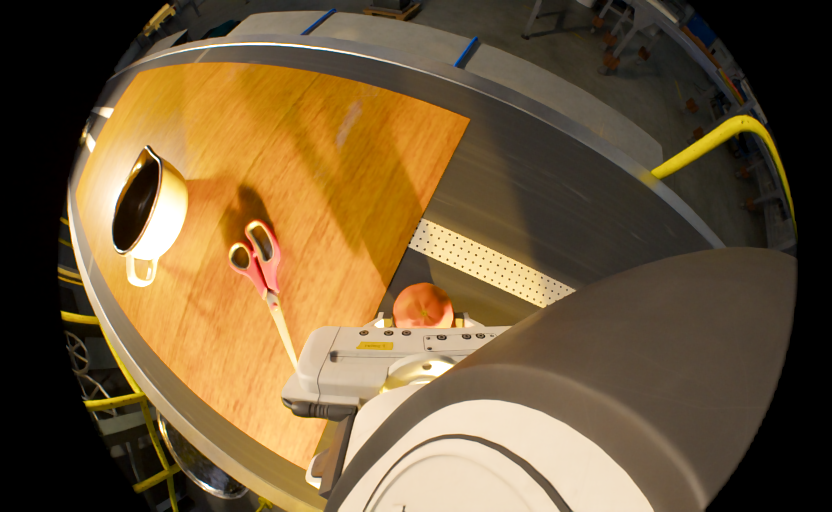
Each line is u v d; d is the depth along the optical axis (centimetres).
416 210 31.4
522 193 32.7
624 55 174.7
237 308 28.2
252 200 30.6
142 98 33.8
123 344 25.2
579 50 166.1
